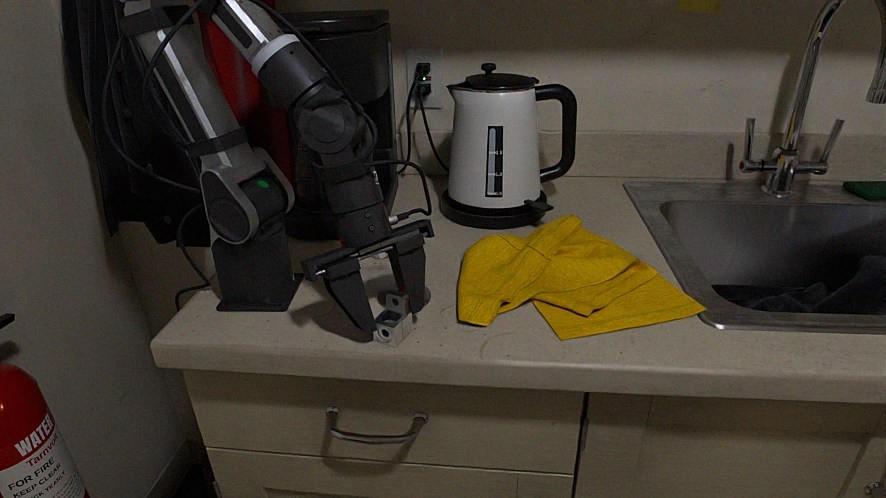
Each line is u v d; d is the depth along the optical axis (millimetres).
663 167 1045
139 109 969
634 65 987
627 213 905
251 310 665
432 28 999
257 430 706
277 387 667
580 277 702
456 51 1012
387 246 595
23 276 1010
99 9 940
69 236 1123
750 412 604
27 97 1006
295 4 1007
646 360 561
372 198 561
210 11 528
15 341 994
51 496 880
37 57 1025
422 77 1031
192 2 1025
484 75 850
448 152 1081
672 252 767
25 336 1017
